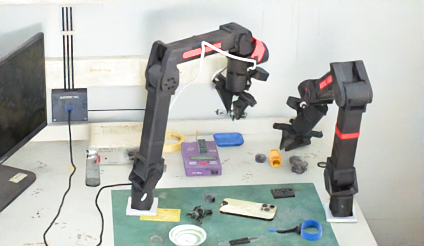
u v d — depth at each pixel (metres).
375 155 3.391
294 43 3.231
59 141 3.236
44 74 3.063
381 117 3.344
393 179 3.427
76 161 3.118
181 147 3.141
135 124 3.196
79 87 3.227
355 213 2.828
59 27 3.153
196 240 2.705
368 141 3.371
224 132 3.277
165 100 2.767
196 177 3.032
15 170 3.041
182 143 3.151
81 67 3.169
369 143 3.374
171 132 3.245
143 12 3.157
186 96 3.265
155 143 2.790
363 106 2.674
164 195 2.932
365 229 2.778
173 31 3.186
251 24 3.198
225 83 2.969
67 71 3.170
